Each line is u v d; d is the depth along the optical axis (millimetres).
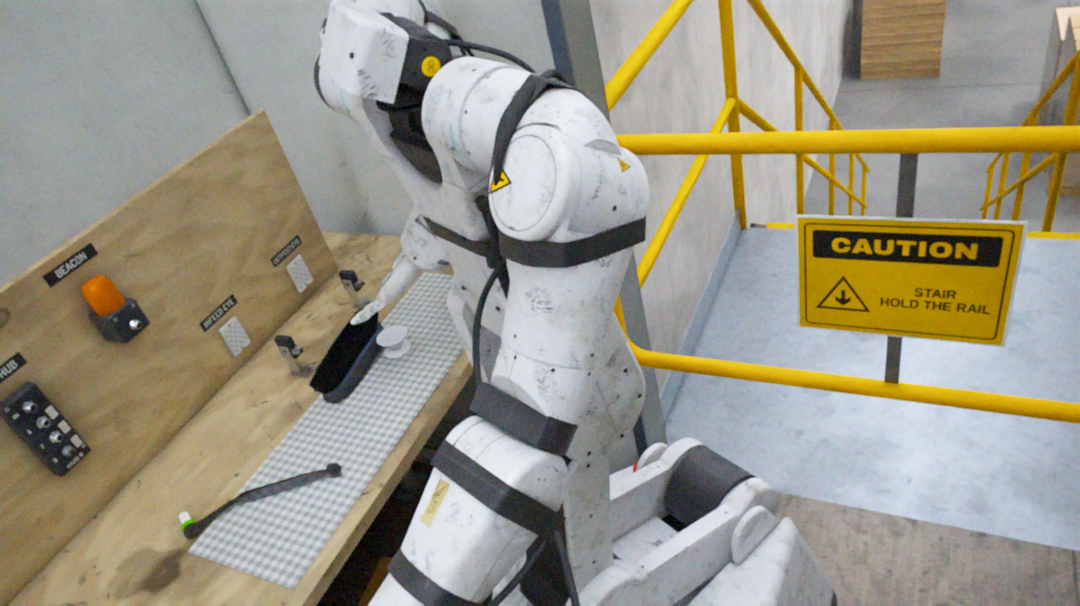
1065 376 1973
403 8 1021
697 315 2386
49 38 1274
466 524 619
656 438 1865
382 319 1382
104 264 1119
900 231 1158
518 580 656
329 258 1543
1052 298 2202
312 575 958
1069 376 1970
